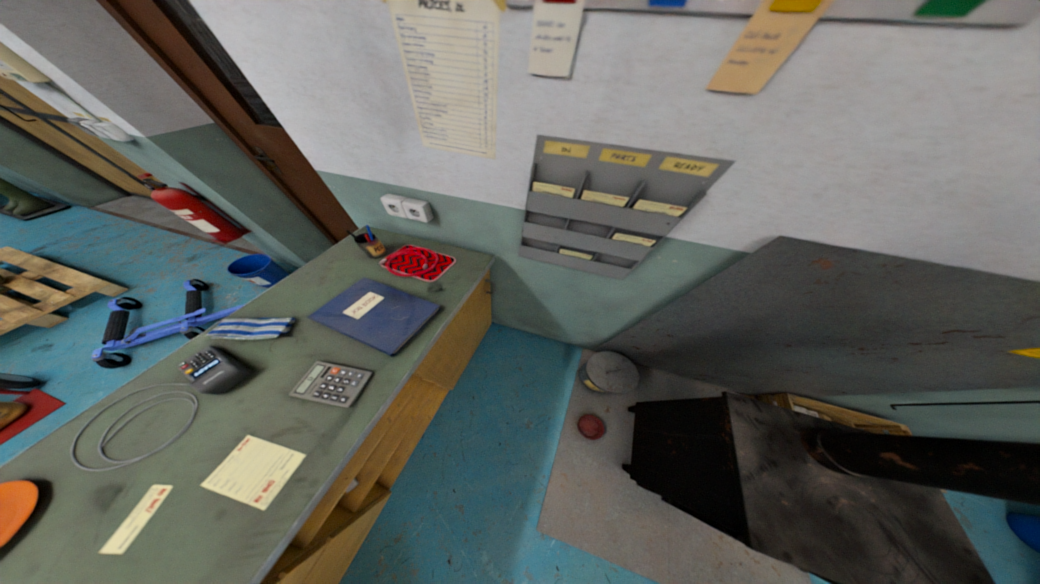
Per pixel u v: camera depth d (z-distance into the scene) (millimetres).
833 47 321
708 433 802
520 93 473
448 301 783
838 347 803
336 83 568
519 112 503
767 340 890
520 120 516
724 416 773
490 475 1167
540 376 1499
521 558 990
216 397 569
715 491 700
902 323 641
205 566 398
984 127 340
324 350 656
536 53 410
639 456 1089
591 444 1263
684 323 959
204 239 2260
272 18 491
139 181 2319
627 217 611
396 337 664
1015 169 365
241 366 595
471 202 771
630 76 405
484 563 978
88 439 507
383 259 880
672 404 1027
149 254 2106
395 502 1091
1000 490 427
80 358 1480
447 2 394
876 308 625
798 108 378
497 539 1024
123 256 2079
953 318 584
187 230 2345
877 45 310
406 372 624
